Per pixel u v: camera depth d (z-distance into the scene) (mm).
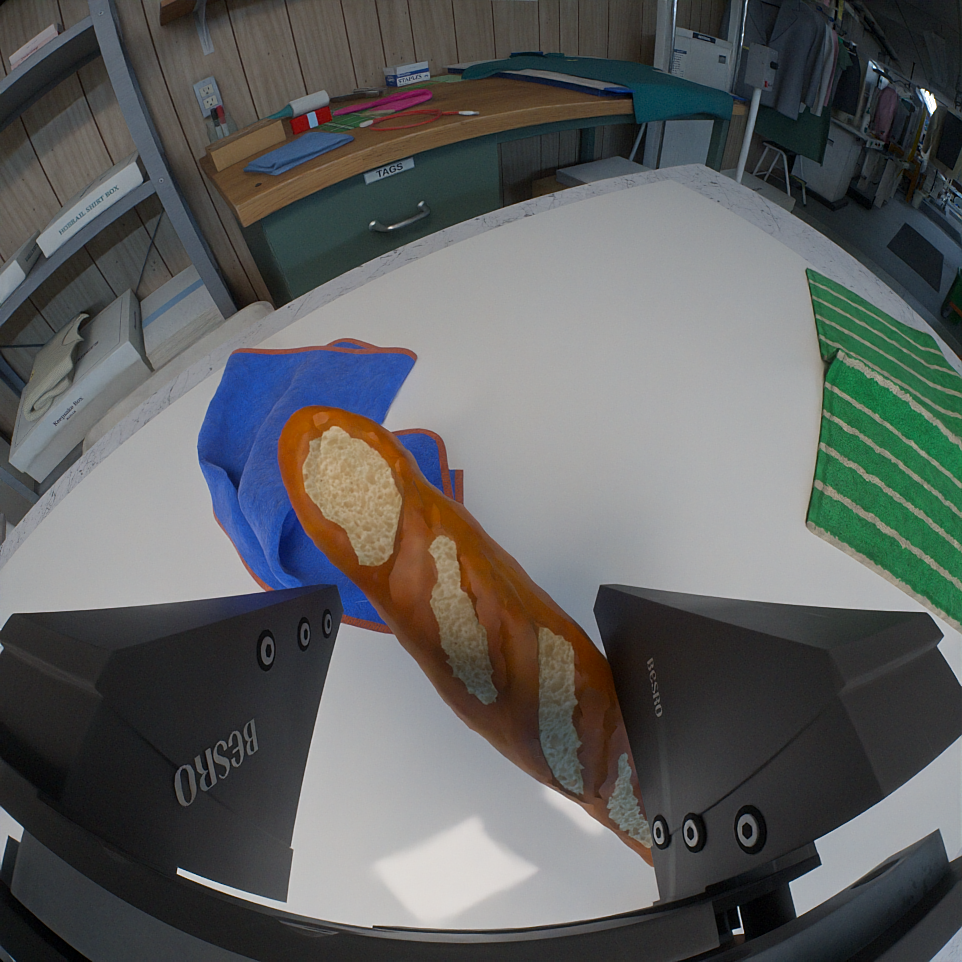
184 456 280
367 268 374
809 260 374
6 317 405
